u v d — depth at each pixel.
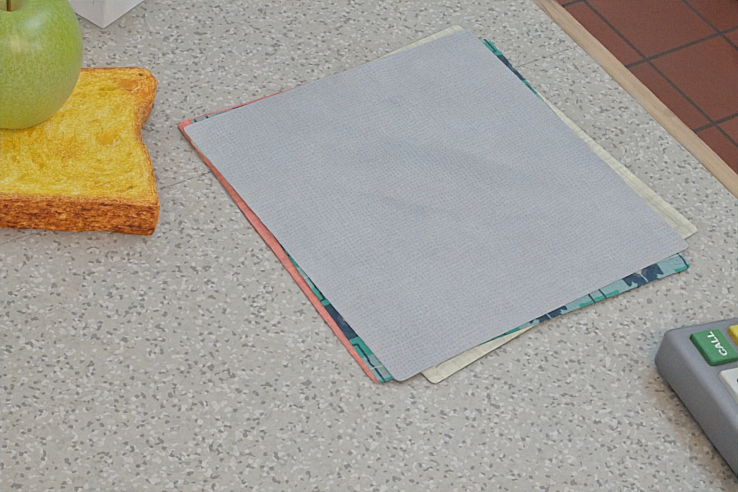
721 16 2.753
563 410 0.950
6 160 0.976
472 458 0.917
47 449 0.878
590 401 0.957
